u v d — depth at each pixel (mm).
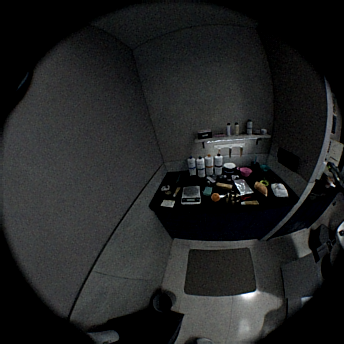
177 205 729
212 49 329
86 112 269
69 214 216
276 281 319
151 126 891
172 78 587
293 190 422
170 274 830
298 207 392
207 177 854
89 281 175
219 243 1036
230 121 712
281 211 487
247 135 656
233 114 665
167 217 851
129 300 302
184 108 748
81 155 283
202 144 919
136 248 540
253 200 556
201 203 686
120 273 351
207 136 772
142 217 667
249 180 745
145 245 644
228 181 821
